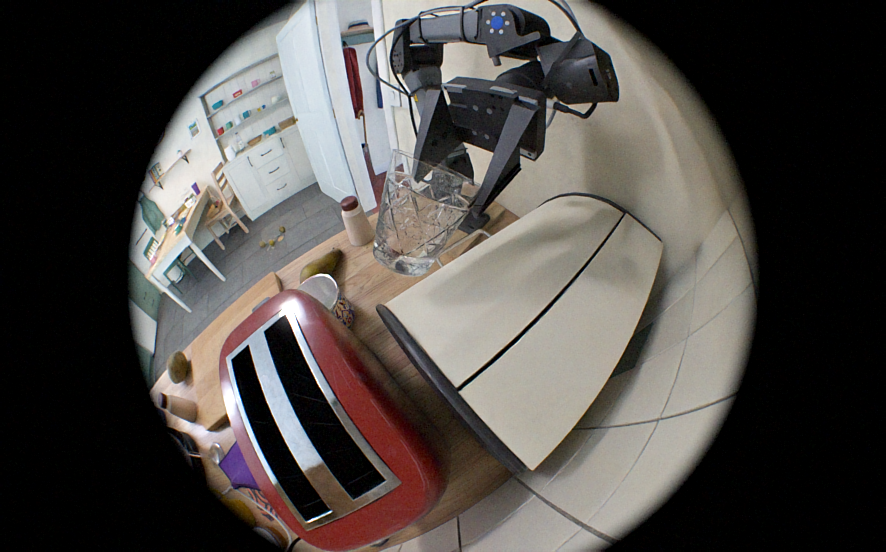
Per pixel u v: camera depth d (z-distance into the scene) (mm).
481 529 127
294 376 170
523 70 148
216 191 1760
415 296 239
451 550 105
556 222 273
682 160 157
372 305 399
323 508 99
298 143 1988
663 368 139
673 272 254
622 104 190
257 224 2106
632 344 267
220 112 1146
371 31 1094
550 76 135
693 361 96
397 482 102
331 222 1968
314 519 73
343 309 341
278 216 2142
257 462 93
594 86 114
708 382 62
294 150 2012
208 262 1354
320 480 96
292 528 61
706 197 146
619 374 235
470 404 141
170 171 987
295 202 2275
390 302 266
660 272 280
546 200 401
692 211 180
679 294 197
